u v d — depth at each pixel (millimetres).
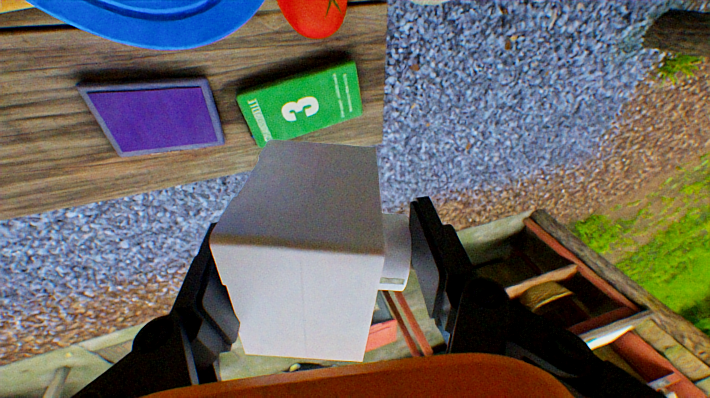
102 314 1556
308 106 331
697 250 4448
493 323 74
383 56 337
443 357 58
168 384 71
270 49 297
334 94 331
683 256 4490
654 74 1697
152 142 307
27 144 287
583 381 71
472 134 1565
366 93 361
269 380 57
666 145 2255
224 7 108
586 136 1885
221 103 315
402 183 1647
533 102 1546
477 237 2274
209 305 91
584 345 74
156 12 105
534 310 1998
